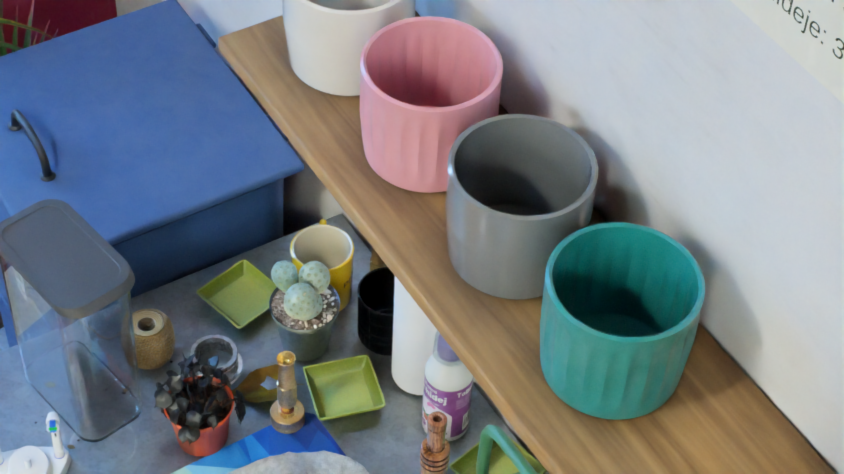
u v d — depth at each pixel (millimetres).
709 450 1598
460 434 2184
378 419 2207
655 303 1667
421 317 2116
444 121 1724
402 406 2222
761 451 1600
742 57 1487
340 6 1968
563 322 1549
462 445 2184
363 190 1805
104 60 2498
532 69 1819
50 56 2499
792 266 1535
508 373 1650
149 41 2529
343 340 2291
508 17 1824
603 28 1667
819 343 1542
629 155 1710
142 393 2220
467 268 1701
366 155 1824
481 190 1767
